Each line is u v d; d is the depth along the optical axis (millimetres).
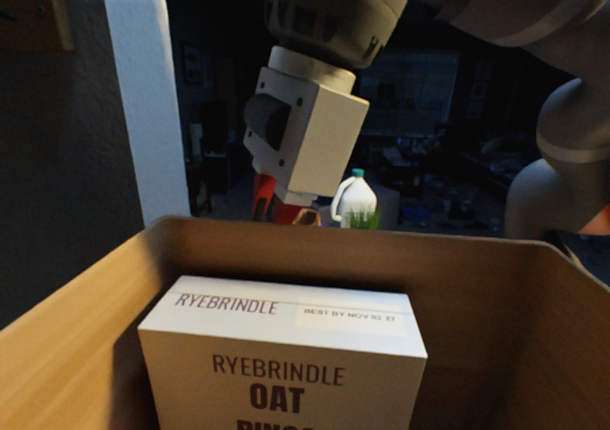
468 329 279
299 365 209
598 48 381
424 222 3574
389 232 251
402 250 256
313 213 705
